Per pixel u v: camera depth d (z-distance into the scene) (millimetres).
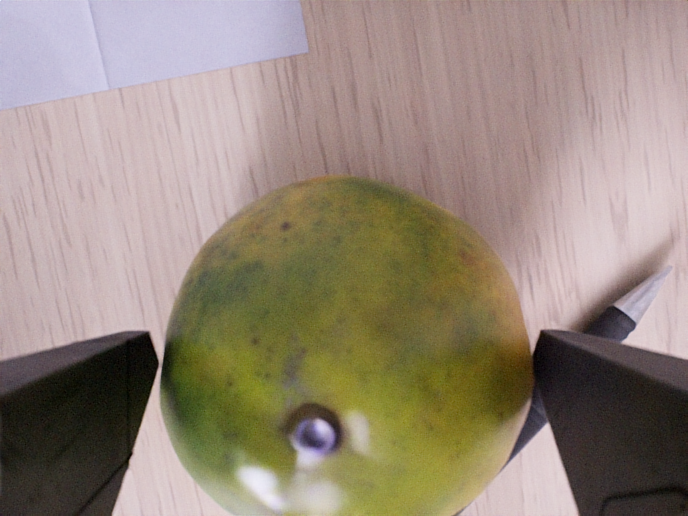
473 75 154
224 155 156
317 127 155
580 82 154
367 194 114
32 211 157
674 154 157
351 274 101
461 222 121
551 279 162
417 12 151
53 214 157
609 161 157
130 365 112
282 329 100
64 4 149
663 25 153
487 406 104
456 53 153
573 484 105
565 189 158
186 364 109
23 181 156
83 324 162
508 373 108
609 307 159
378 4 151
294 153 156
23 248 158
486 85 154
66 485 86
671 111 156
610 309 158
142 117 154
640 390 81
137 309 161
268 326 101
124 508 170
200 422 105
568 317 163
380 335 97
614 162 157
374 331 98
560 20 152
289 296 101
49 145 155
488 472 113
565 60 153
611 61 154
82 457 91
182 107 154
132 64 152
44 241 158
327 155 156
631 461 83
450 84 154
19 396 74
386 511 105
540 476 170
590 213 159
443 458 103
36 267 159
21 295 160
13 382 76
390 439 99
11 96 152
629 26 153
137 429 115
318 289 100
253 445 101
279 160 156
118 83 152
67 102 153
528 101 155
